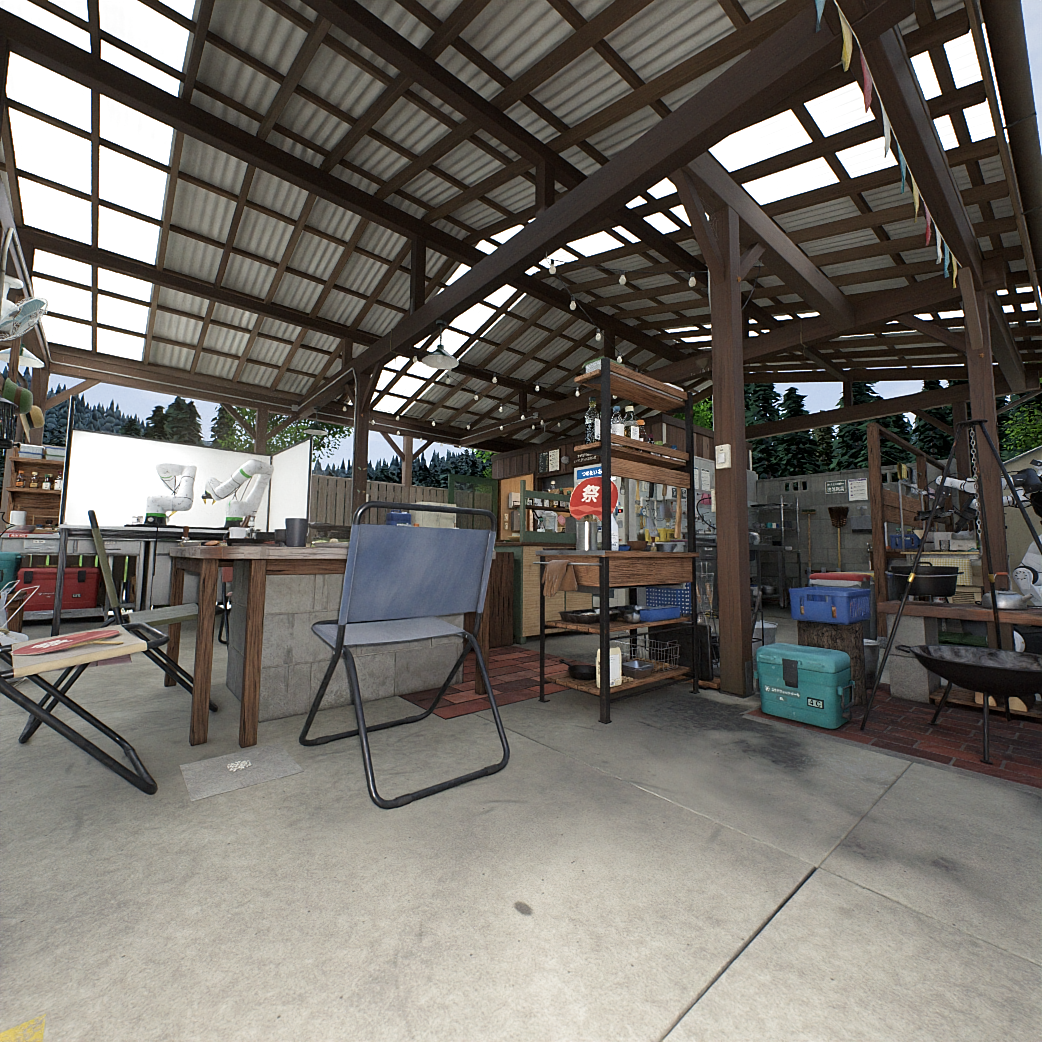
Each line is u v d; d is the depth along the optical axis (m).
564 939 0.889
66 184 3.801
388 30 2.381
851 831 1.251
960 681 1.775
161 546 5.138
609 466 2.136
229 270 4.797
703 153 2.490
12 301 3.745
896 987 0.797
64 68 2.884
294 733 1.888
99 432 4.689
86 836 1.197
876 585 3.831
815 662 1.983
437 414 8.184
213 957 0.843
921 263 3.843
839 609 2.239
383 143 3.494
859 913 0.962
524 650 3.553
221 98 3.315
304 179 3.726
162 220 4.199
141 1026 0.721
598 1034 0.714
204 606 1.805
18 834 1.204
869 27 1.757
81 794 1.403
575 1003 0.763
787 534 7.223
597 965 0.833
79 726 1.946
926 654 2.022
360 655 2.290
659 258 4.648
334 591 2.226
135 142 3.588
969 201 2.948
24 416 3.529
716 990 0.788
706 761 1.665
